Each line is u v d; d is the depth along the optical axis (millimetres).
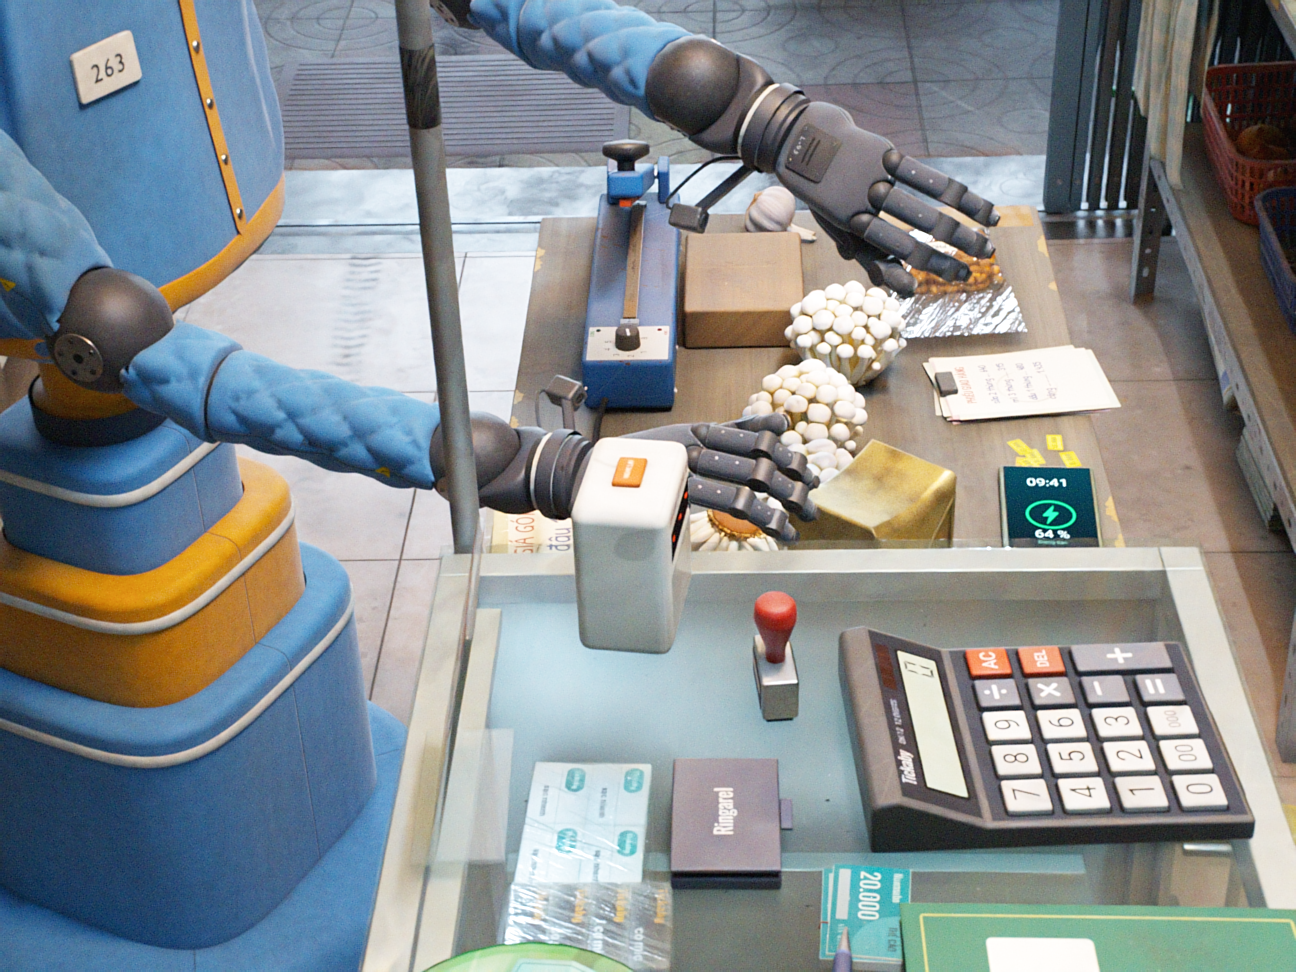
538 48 1699
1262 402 2698
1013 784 1187
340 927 2181
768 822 1180
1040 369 1891
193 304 3643
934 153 4018
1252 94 3681
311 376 1588
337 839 2274
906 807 1157
